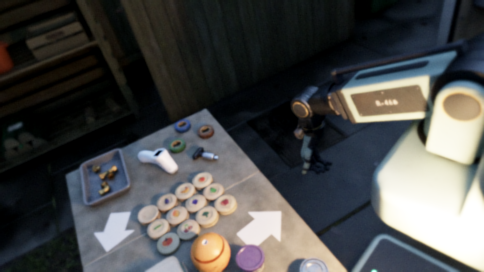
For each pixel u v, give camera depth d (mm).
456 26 1440
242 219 1019
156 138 1383
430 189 618
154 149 1336
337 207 1921
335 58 3015
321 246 908
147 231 1036
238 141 2482
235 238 977
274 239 950
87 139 2878
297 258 897
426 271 1327
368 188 1971
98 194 1213
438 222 579
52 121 2985
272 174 2191
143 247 1017
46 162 2761
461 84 550
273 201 1044
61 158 2759
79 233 1105
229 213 1039
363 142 2235
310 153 1014
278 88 2860
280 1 2572
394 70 703
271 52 2779
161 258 978
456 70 561
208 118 1411
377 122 2342
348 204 1921
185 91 2609
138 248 1018
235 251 947
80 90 3127
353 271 1386
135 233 1060
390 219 655
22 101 2953
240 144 2455
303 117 942
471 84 544
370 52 2974
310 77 2882
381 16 3395
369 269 1375
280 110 2642
